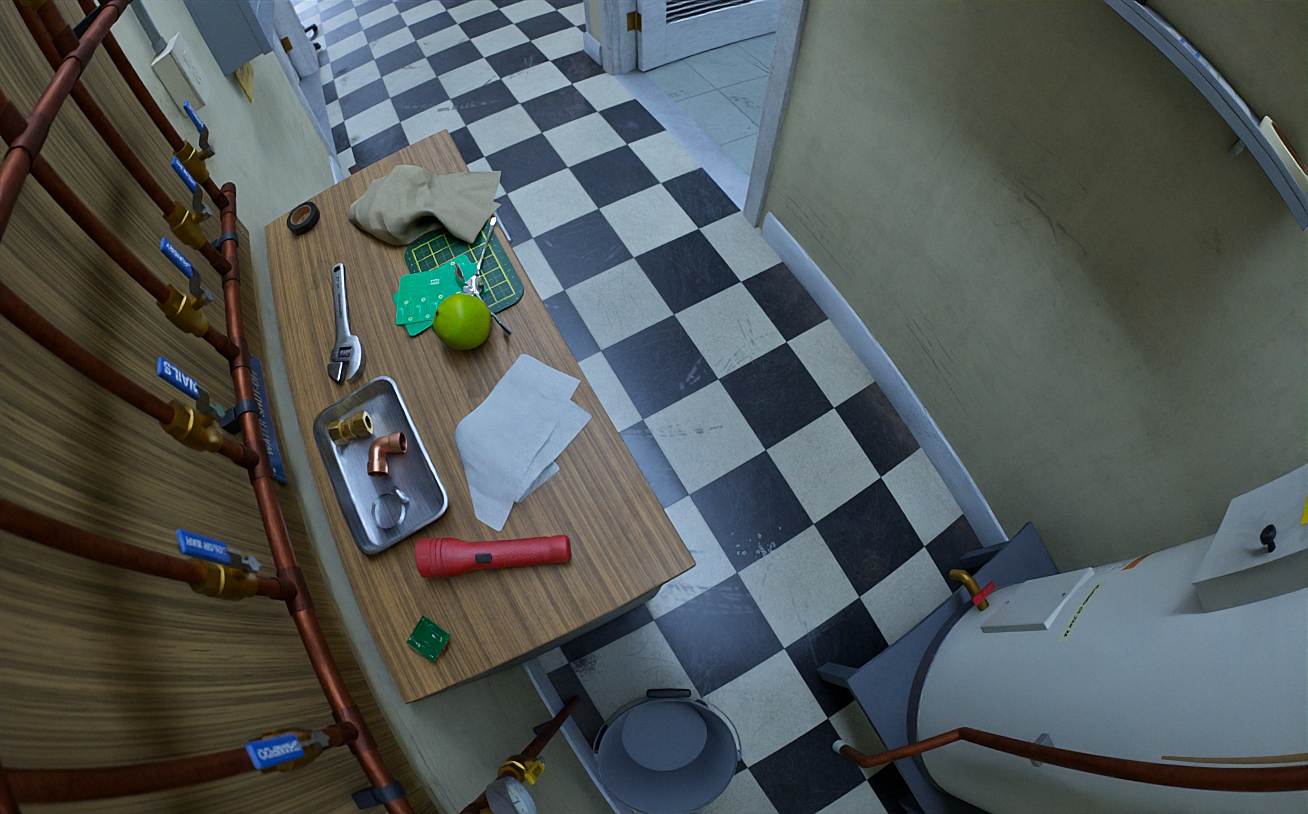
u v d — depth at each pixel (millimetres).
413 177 774
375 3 2614
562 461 620
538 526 591
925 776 798
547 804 701
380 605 552
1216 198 395
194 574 260
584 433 633
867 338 1460
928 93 847
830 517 1361
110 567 210
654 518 592
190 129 588
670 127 1938
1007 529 1191
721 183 1815
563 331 1597
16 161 124
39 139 143
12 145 121
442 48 2272
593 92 2047
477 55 2217
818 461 1424
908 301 1236
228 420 441
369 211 741
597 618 551
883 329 1388
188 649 247
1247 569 237
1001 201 825
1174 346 569
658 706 1178
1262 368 393
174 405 319
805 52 1086
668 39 1994
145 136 413
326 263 748
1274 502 250
